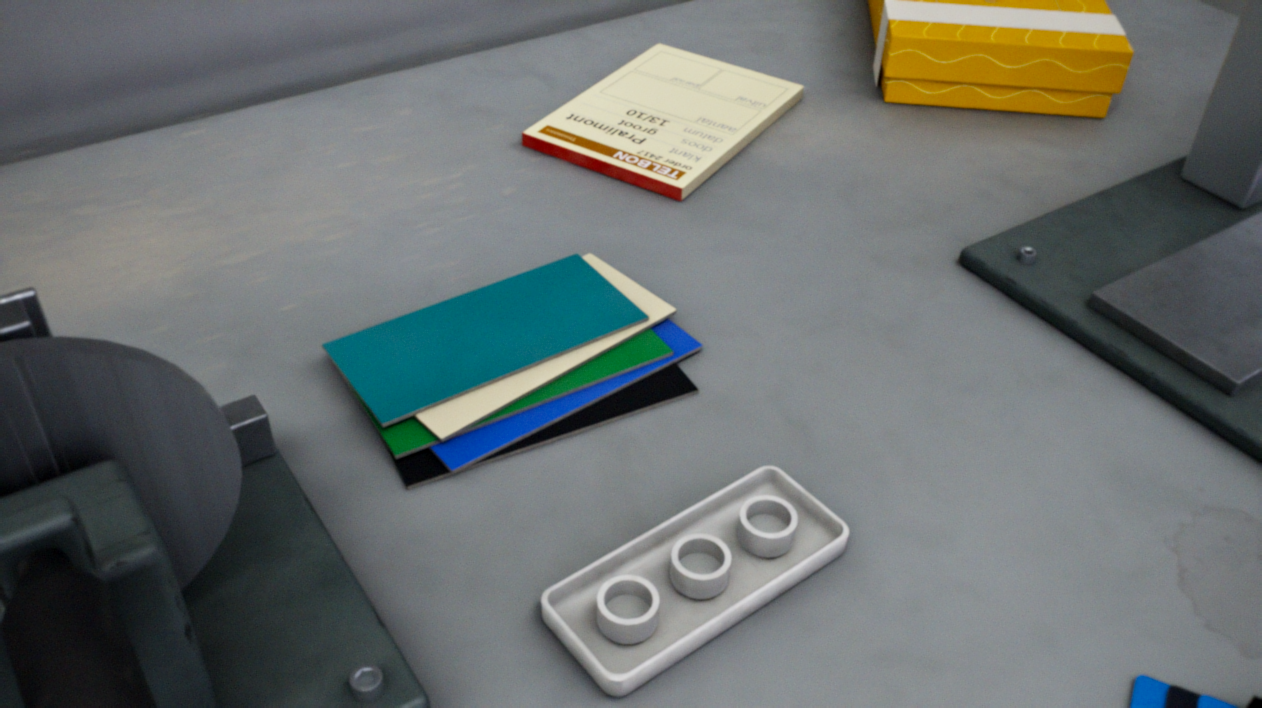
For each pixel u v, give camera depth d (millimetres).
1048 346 521
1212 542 431
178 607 292
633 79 700
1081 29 688
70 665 210
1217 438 476
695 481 447
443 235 576
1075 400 492
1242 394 483
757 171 635
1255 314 515
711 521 428
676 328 515
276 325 515
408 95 693
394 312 525
